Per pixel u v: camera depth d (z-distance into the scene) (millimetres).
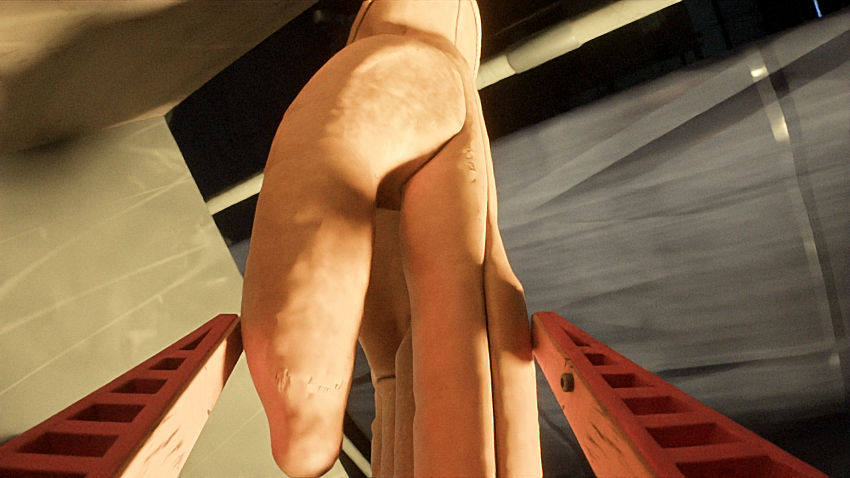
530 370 107
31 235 263
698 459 63
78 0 152
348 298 106
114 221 303
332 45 1916
